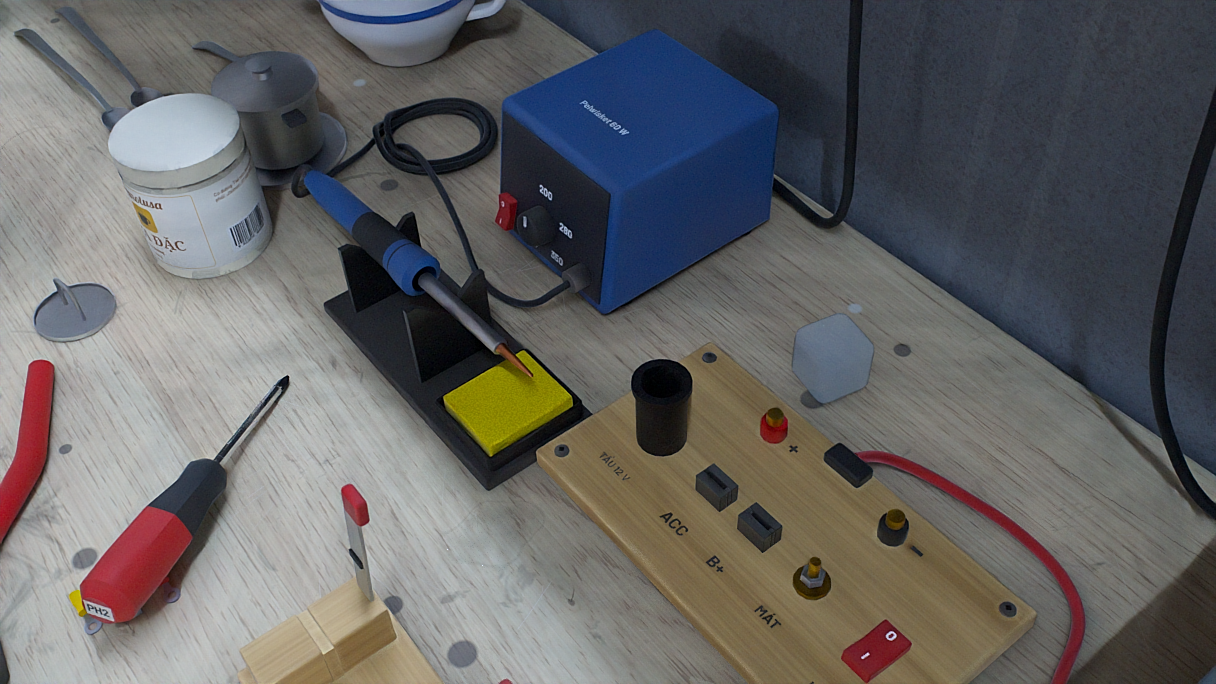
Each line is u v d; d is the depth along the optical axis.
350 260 0.649
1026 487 0.588
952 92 0.624
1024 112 0.592
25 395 0.635
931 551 0.550
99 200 0.767
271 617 0.551
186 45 0.891
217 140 0.666
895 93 0.658
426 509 0.590
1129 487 0.586
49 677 0.533
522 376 0.617
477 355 0.650
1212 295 0.554
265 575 0.566
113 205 0.763
